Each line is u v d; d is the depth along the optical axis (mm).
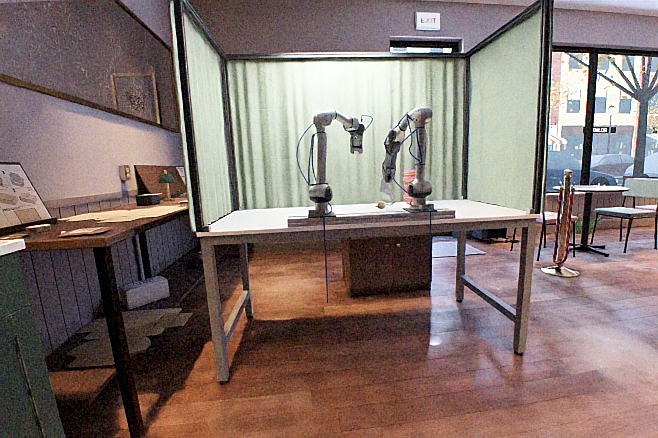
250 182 2074
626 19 3964
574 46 4065
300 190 2105
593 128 4290
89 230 1067
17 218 1211
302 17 3515
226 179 1908
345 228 1390
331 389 1420
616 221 4428
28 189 1321
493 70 1800
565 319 1937
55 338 1487
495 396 1323
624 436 1070
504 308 1698
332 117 1394
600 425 1128
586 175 4408
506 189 1731
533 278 2659
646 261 2928
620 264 2887
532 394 1319
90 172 1833
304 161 2088
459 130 2138
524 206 1590
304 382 1475
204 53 1624
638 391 1281
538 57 1432
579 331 1788
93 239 1003
